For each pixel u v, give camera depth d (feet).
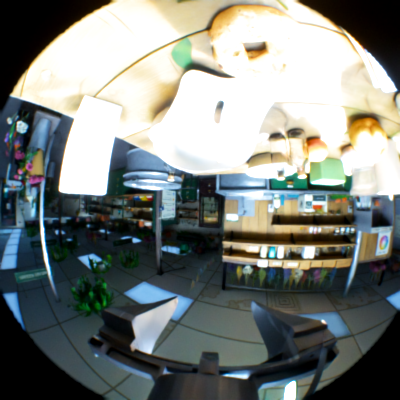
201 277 9.087
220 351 3.069
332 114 0.465
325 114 0.488
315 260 5.115
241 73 0.314
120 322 0.190
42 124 1.632
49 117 1.704
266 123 0.715
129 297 5.761
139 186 5.015
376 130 0.294
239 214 7.319
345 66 0.170
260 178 5.281
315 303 4.739
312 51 0.189
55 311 2.691
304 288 6.392
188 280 8.568
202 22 0.175
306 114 0.543
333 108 0.421
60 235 9.773
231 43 0.212
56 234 13.332
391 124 0.243
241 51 0.237
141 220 9.576
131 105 0.554
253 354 2.765
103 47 0.191
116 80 0.367
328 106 0.423
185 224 18.404
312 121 0.586
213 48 0.256
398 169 0.321
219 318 4.938
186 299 6.362
